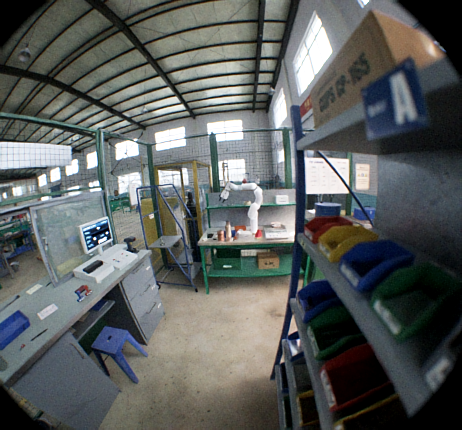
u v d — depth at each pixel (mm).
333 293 672
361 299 240
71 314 658
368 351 305
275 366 888
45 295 755
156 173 2745
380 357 130
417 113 85
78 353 593
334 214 2783
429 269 168
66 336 563
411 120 98
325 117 409
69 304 737
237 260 2274
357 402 182
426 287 167
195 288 2334
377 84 130
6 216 540
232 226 2659
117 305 1249
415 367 69
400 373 80
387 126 142
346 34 1797
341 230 469
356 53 177
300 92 6025
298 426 302
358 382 247
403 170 386
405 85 85
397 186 430
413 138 205
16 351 262
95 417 425
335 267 372
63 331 543
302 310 598
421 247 313
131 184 2099
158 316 1670
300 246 674
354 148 450
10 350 242
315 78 4201
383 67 132
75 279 1034
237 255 2561
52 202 926
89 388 534
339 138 346
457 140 106
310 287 680
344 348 357
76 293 780
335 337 449
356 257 341
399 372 82
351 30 1634
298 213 643
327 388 261
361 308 219
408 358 88
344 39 1964
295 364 612
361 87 211
